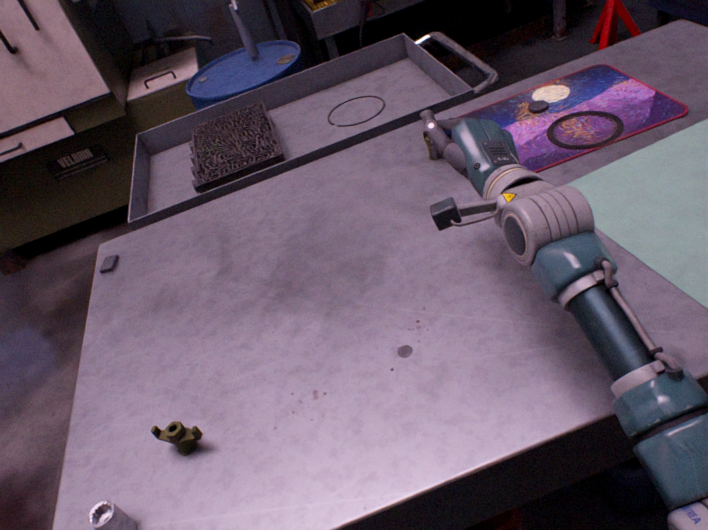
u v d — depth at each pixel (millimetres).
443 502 607
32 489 1890
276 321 835
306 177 1122
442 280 806
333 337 780
